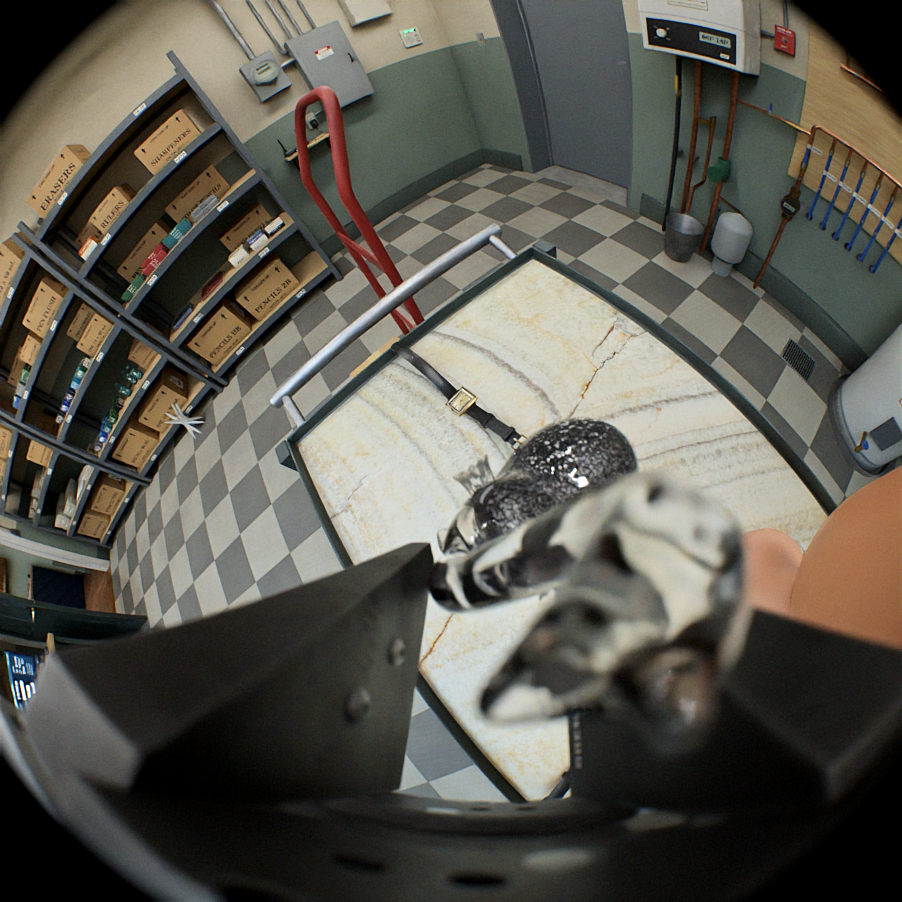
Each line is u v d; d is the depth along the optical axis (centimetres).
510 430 30.8
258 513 151.6
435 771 82.7
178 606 147.5
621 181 165.9
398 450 36.5
